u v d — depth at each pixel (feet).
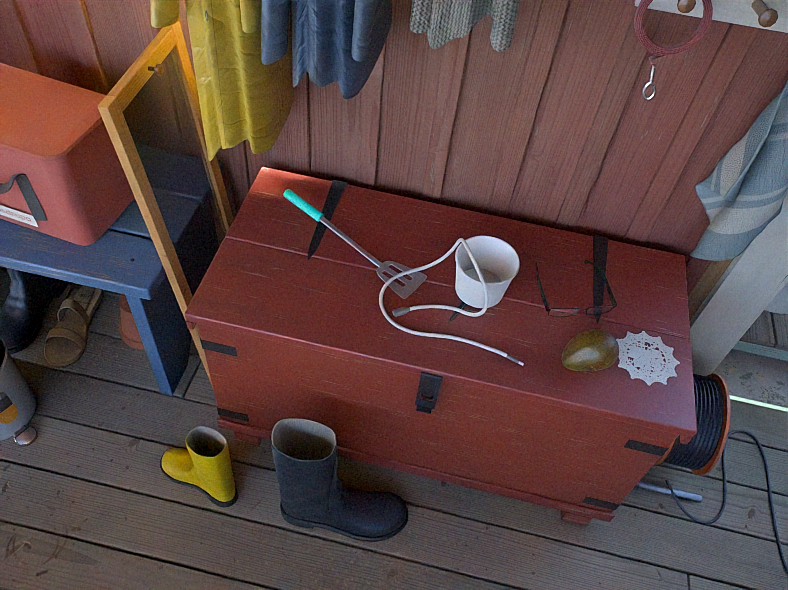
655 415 3.834
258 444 5.188
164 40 3.853
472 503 5.072
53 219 4.263
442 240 4.544
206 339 4.243
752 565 4.961
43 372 5.466
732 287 4.822
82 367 5.521
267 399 4.665
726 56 3.665
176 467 4.939
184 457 4.983
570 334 4.140
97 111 4.069
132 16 4.319
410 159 4.697
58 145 3.858
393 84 4.277
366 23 2.926
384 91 4.329
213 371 4.531
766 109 3.684
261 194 4.676
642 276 4.486
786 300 5.887
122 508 4.847
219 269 4.235
